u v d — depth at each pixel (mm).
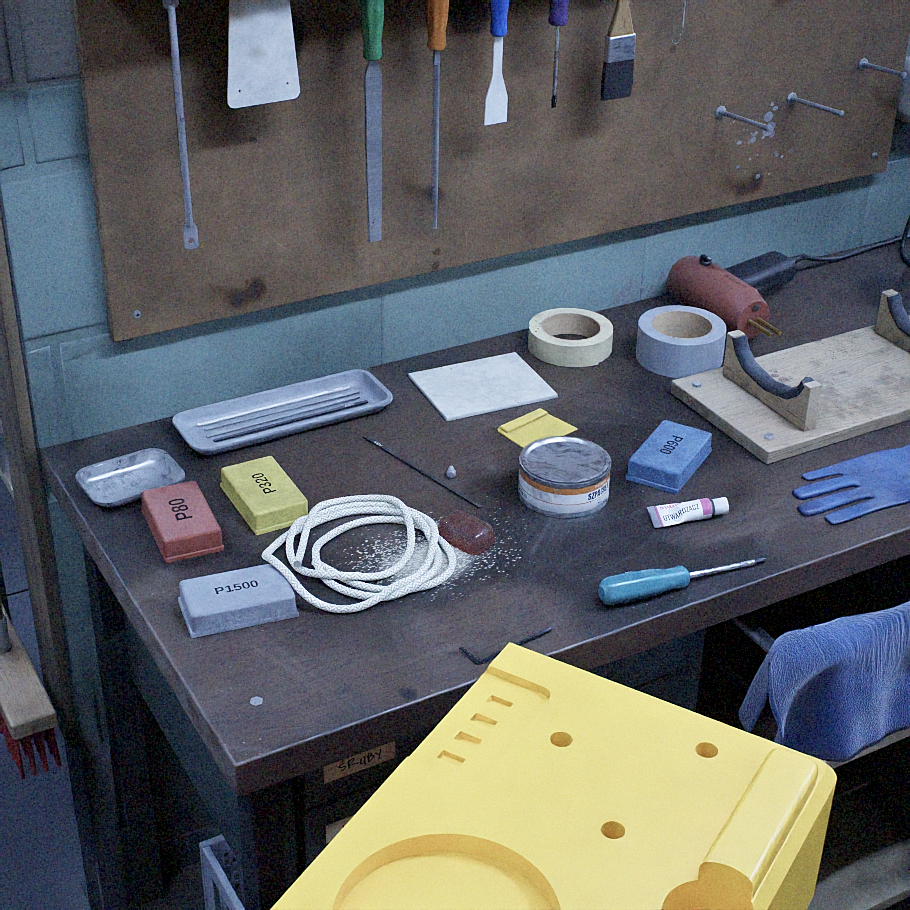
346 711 1415
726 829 868
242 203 1756
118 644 1909
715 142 2060
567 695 984
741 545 1649
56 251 1692
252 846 1490
